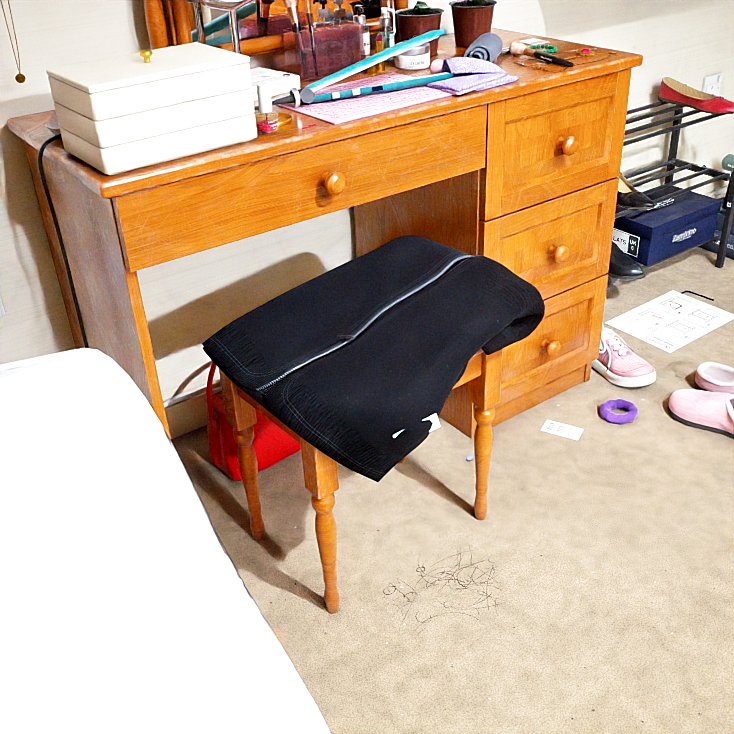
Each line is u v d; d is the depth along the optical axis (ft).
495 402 4.931
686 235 7.886
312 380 4.100
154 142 3.813
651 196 8.147
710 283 8.091
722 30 8.236
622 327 7.436
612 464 5.834
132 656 1.204
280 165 4.198
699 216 7.866
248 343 4.341
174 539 1.359
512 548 5.186
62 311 5.441
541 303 4.511
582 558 5.088
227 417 4.872
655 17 7.594
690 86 8.300
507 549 5.180
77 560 1.274
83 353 1.658
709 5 7.967
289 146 4.143
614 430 6.165
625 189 7.462
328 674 4.451
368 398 4.031
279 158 4.178
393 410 3.993
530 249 5.576
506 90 4.826
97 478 1.380
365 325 4.451
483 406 4.891
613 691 4.288
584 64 5.216
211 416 5.624
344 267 4.814
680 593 4.821
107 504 1.355
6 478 1.336
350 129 4.311
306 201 4.377
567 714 4.187
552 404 6.480
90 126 3.679
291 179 4.269
